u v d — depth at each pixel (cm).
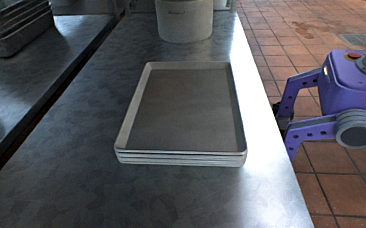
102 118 75.4
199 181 55.6
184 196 52.7
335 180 81.6
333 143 94.6
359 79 58.8
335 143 94.5
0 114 79.7
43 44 125.9
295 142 68.5
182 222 48.2
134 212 50.4
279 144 63.2
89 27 143.2
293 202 50.4
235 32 125.5
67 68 103.9
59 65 105.8
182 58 105.1
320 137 64.5
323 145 94.0
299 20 203.6
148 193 53.8
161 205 51.3
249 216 48.5
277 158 59.6
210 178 56.0
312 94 120.5
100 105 80.9
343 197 76.7
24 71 103.0
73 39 129.3
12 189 56.4
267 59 151.9
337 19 201.0
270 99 119.0
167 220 48.7
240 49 109.3
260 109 74.9
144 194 53.6
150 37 126.0
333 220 71.1
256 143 63.9
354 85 57.2
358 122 55.0
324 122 62.2
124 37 127.8
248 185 54.1
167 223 48.2
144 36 127.5
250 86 85.3
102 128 71.7
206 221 48.2
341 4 232.1
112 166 60.3
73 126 73.1
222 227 47.1
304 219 47.5
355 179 81.5
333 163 87.1
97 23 148.2
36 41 129.7
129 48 116.3
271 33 184.6
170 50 112.2
